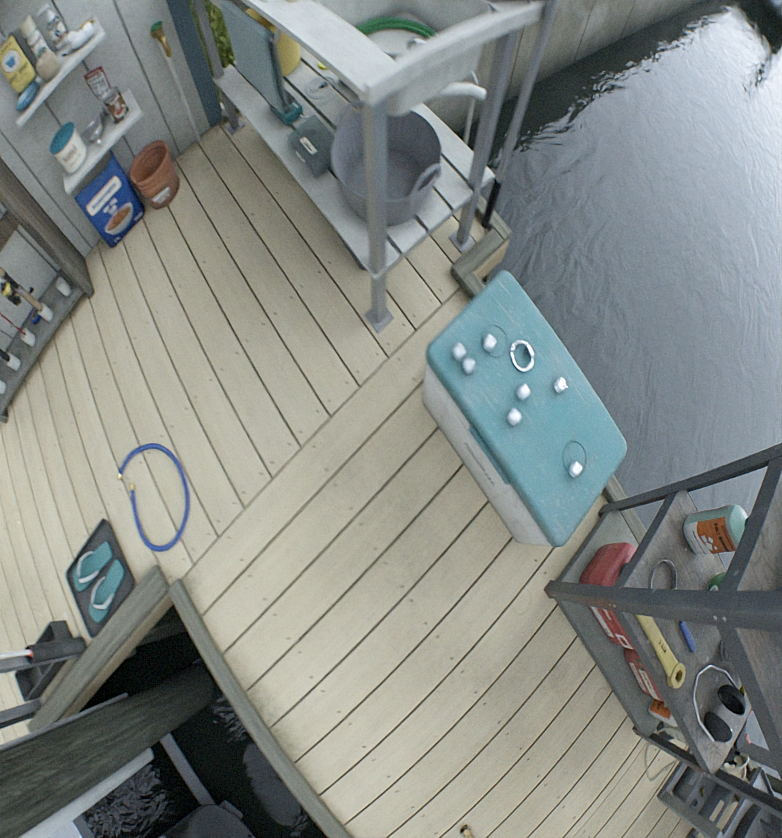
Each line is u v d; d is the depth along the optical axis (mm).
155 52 1209
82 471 1391
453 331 1117
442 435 1448
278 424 1446
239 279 1556
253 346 1501
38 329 1427
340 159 1228
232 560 1351
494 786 1208
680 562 883
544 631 1320
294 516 1396
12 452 1393
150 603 1264
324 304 1536
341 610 1330
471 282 1515
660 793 1149
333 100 1393
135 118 1171
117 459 1406
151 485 1392
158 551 1334
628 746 1218
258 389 1469
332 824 1131
